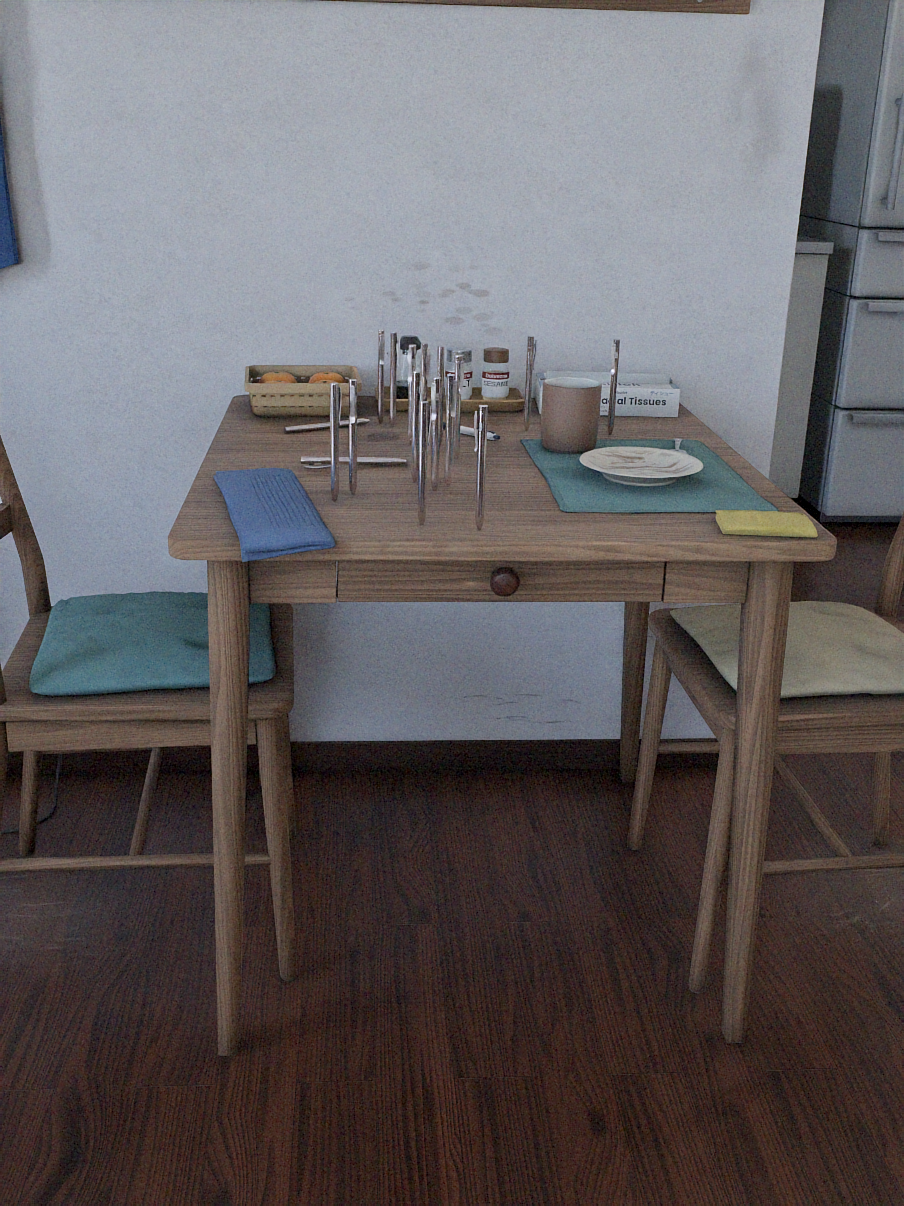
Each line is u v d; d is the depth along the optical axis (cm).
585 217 205.6
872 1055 167.5
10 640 225.0
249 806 224.6
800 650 175.4
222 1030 163.0
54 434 212.5
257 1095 157.9
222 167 199.4
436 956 185.2
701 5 194.4
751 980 165.7
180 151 198.1
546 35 195.6
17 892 197.9
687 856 212.6
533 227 205.7
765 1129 154.6
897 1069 165.1
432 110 198.4
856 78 365.5
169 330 207.7
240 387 211.8
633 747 233.2
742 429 220.0
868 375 374.7
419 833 217.4
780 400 382.1
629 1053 166.7
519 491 158.4
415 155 200.6
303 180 200.8
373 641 229.6
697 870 208.6
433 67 196.2
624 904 198.9
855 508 389.3
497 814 224.1
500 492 157.7
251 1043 166.8
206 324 207.8
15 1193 142.6
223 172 199.6
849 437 381.1
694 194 205.5
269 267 205.2
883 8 346.7
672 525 146.2
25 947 184.9
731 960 164.5
